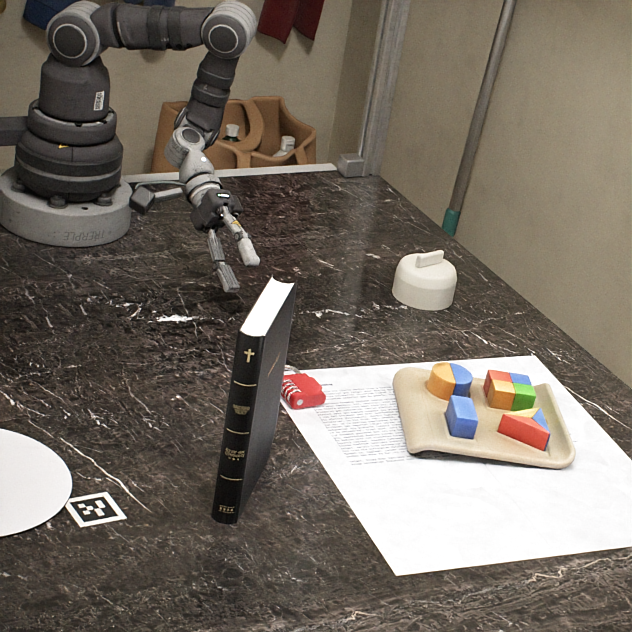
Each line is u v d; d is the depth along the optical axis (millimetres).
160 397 1923
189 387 1953
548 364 2163
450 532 1792
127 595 1602
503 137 3162
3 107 3322
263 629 1595
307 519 1765
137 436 1844
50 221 2183
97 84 2165
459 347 2159
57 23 2126
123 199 2250
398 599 1674
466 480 1887
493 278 2356
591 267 2967
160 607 1596
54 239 2195
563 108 2996
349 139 3660
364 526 1773
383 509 1807
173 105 3310
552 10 2998
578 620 1697
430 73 3359
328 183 2540
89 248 2213
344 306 2201
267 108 3432
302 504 1788
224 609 1611
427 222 2481
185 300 2136
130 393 1919
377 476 1861
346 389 2014
